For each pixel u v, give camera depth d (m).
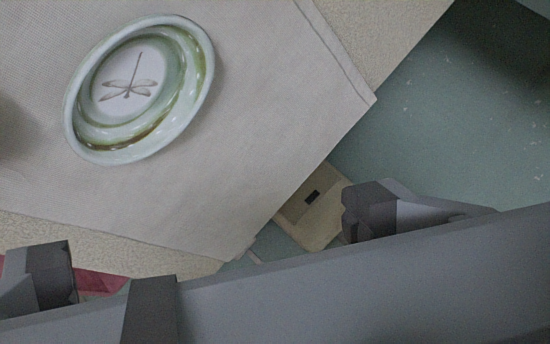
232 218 0.551
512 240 0.119
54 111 0.324
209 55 0.345
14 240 0.370
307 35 0.444
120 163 0.352
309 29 0.441
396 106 1.662
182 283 0.112
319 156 0.584
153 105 0.361
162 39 0.331
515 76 1.564
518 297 0.101
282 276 0.111
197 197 0.485
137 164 0.403
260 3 0.384
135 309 0.100
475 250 0.116
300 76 0.475
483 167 1.537
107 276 1.806
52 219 0.381
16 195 0.345
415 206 0.157
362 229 0.168
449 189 1.554
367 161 1.654
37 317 0.104
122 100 0.342
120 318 0.102
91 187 0.386
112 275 1.803
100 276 1.801
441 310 0.099
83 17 0.299
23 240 0.376
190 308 0.103
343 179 1.476
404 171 1.609
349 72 0.526
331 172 1.482
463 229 0.124
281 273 0.112
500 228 0.123
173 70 0.353
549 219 0.126
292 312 0.101
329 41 0.471
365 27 0.500
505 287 0.104
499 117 1.553
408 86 1.664
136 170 0.407
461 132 1.579
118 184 0.403
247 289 0.108
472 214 0.147
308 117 0.528
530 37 1.575
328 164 1.506
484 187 1.524
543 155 1.491
